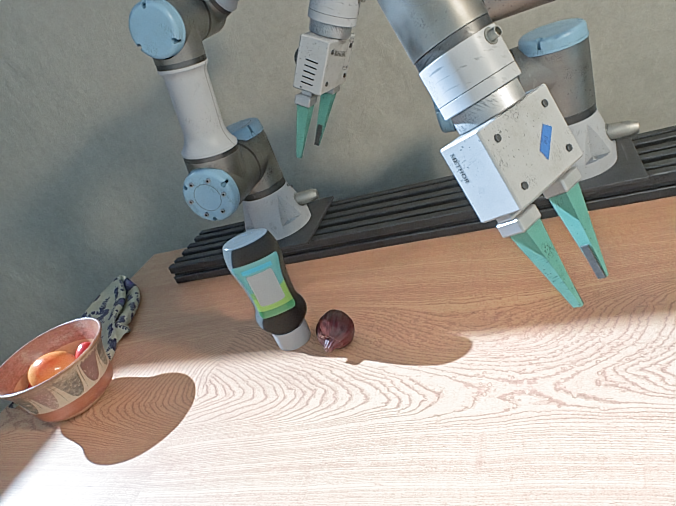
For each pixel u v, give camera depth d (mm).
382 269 875
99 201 1479
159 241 1505
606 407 516
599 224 768
